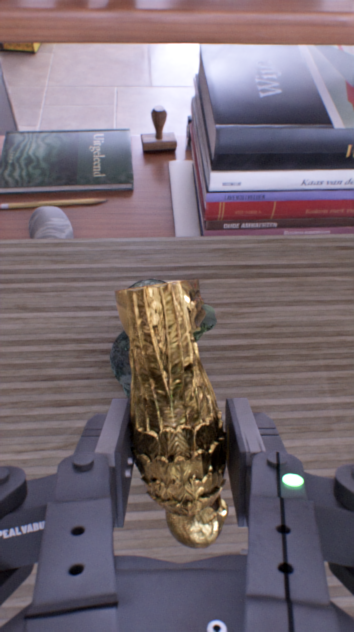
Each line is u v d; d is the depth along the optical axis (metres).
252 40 0.396
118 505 0.122
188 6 0.381
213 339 0.416
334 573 0.109
